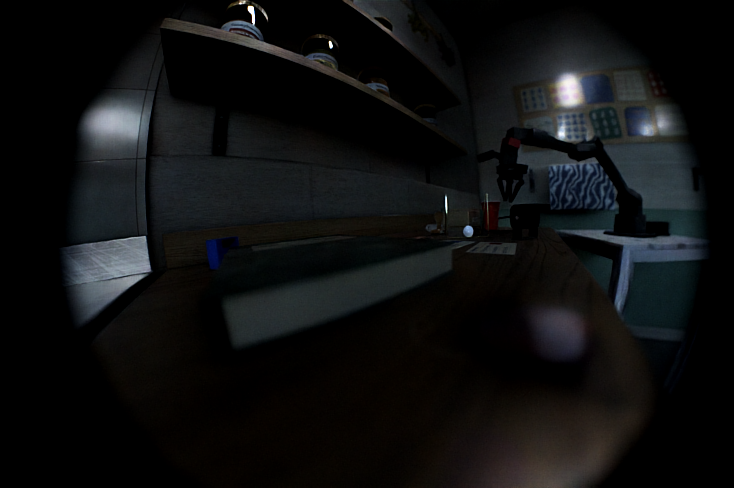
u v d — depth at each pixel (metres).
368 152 0.649
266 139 0.399
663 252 0.266
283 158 0.438
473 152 1.530
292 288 0.096
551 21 0.837
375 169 0.678
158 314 0.099
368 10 0.586
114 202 0.175
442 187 1.071
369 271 0.131
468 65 1.453
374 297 0.135
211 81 0.243
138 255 0.209
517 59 1.148
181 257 0.272
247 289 0.078
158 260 0.247
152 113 0.205
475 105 1.511
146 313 0.096
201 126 0.286
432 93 0.783
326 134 0.523
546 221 1.279
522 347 0.059
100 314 0.078
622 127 0.750
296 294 0.098
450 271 0.200
